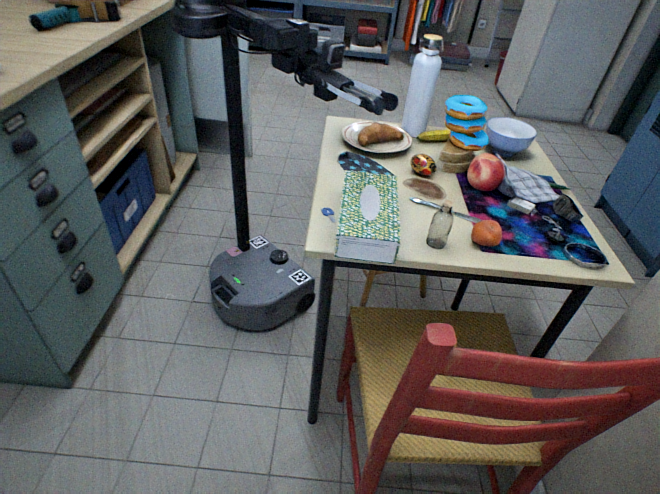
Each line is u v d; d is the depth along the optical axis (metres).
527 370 0.514
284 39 0.938
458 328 1.062
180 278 1.738
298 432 1.286
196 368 1.426
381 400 0.894
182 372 1.411
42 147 1.067
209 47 2.147
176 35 1.928
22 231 1.026
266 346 1.516
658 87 2.887
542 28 3.010
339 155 1.073
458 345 1.021
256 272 1.571
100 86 1.352
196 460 1.202
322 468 1.212
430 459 0.818
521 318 1.716
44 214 1.099
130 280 1.709
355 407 1.363
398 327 1.050
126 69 1.484
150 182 1.886
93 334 1.498
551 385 0.529
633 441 0.819
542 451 0.828
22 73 0.992
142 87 1.673
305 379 1.426
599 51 3.032
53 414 1.270
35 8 1.435
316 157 2.610
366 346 0.998
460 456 0.822
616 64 3.043
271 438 1.266
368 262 0.813
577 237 0.901
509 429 0.680
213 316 1.601
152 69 1.879
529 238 0.885
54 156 1.116
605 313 1.775
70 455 1.189
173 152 2.184
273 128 2.873
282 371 1.443
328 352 1.517
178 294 1.671
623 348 0.870
